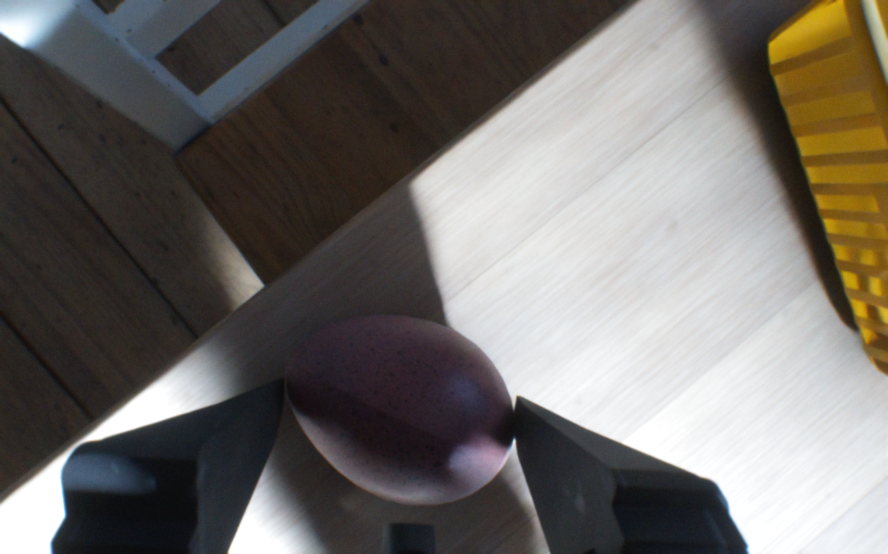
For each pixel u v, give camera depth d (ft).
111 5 3.096
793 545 0.985
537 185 0.898
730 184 0.934
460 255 0.891
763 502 0.973
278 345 0.868
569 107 0.896
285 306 0.866
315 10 1.845
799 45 0.920
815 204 0.952
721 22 0.916
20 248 3.112
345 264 0.872
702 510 0.563
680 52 0.911
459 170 0.883
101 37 1.184
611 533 0.551
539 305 0.910
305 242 1.813
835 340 0.971
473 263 0.894
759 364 0.958
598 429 0.933
